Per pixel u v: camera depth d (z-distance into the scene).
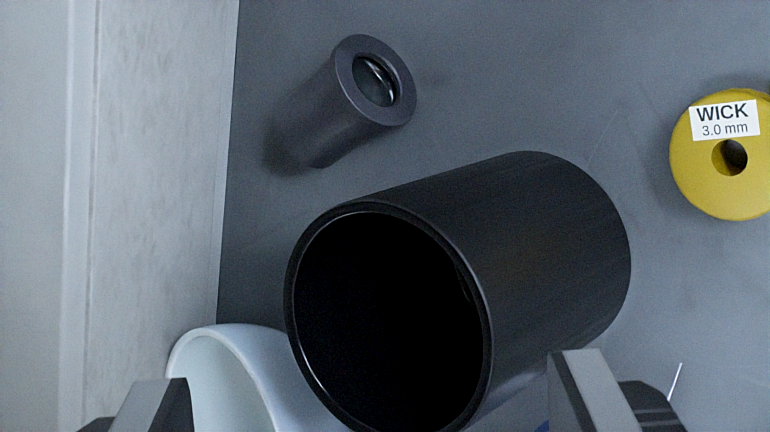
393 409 0.410
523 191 0.408
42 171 0.475
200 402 0.553
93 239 0.484
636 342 0.446
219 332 0.498
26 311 0.499
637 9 0.418
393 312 0.445
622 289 0.437
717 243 0.420
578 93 0.438
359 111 0.450
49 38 0.456
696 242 0.424
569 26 0.434
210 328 0.504
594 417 0.147
